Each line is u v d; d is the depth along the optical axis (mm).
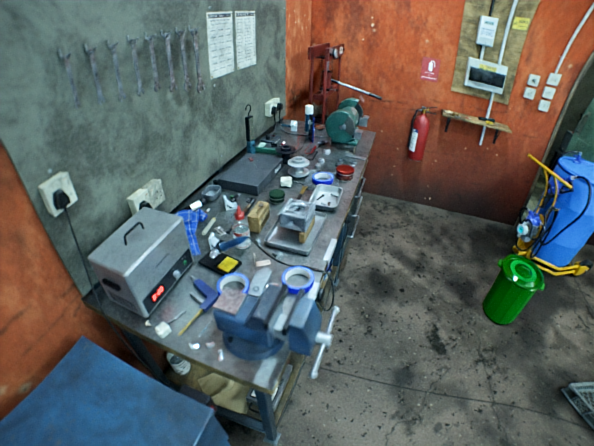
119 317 825
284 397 1328
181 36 949
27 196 632
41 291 711
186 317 846
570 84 1848
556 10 1657
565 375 1448
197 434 590
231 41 1303
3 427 553
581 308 1842
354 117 1762
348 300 2031
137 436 564
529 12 1699
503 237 2566
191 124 1208
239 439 1289
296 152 1739
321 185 1395
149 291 814
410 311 1946
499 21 1800
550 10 1666
